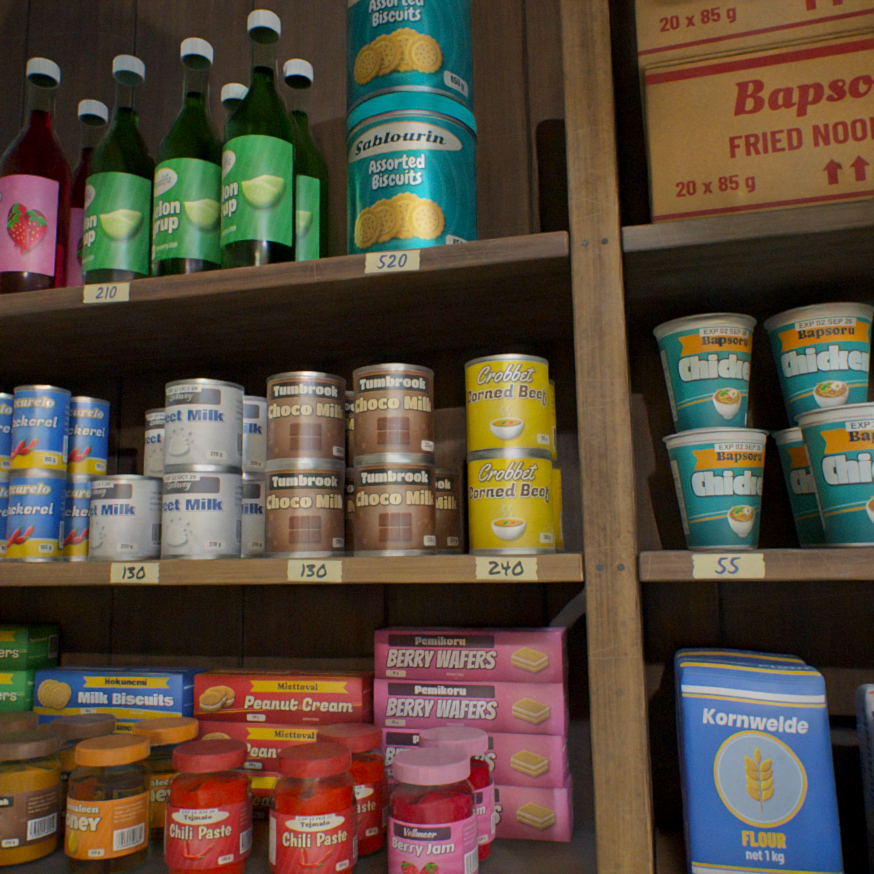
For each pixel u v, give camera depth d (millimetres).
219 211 825
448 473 782
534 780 796
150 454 890
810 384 723
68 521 854
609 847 587
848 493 610
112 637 1025
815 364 720
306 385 725
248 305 764
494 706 819
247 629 976
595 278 646
